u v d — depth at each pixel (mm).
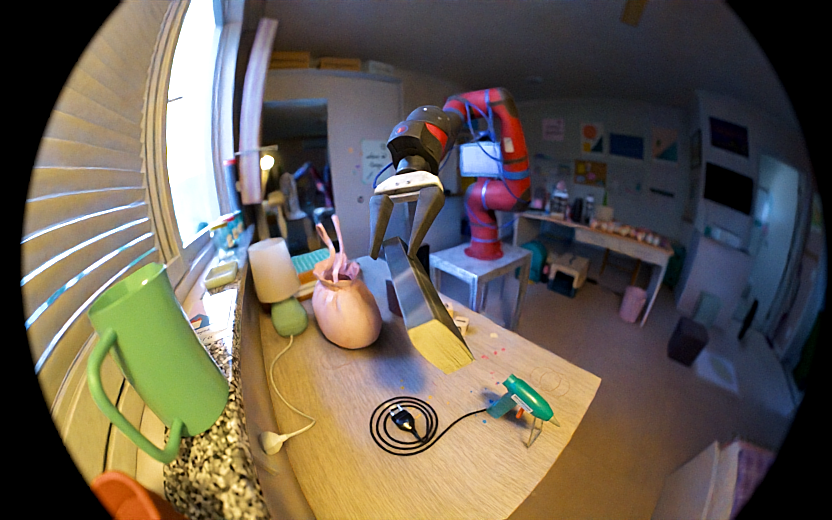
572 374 413
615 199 2751
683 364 867
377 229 317
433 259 1157
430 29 1322
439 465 274
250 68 661
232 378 148
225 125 681
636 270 1912
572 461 651
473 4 918
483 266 1012
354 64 1584
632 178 2404
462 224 3668
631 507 289
